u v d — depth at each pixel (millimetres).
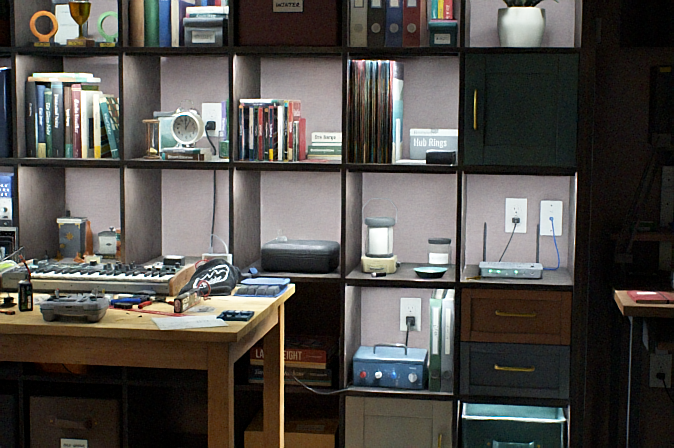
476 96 3341
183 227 3999
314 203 3919
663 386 3800
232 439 2840
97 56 3908
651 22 3650
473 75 3373
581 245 3372
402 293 3906
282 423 3474
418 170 3436
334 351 3689
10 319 2877
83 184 4038
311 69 3872
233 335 2742
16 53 3584
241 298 3210
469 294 3442
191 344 2799
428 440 3514
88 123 3648
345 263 3490
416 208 3868
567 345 3421
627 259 3438
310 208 3923
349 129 3465
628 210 3423
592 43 3308
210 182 3967
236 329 2773
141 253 3750
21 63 3622
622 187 3757
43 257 3754
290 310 3972
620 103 3730
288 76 3887
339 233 3917
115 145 3626
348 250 3546
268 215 3948
